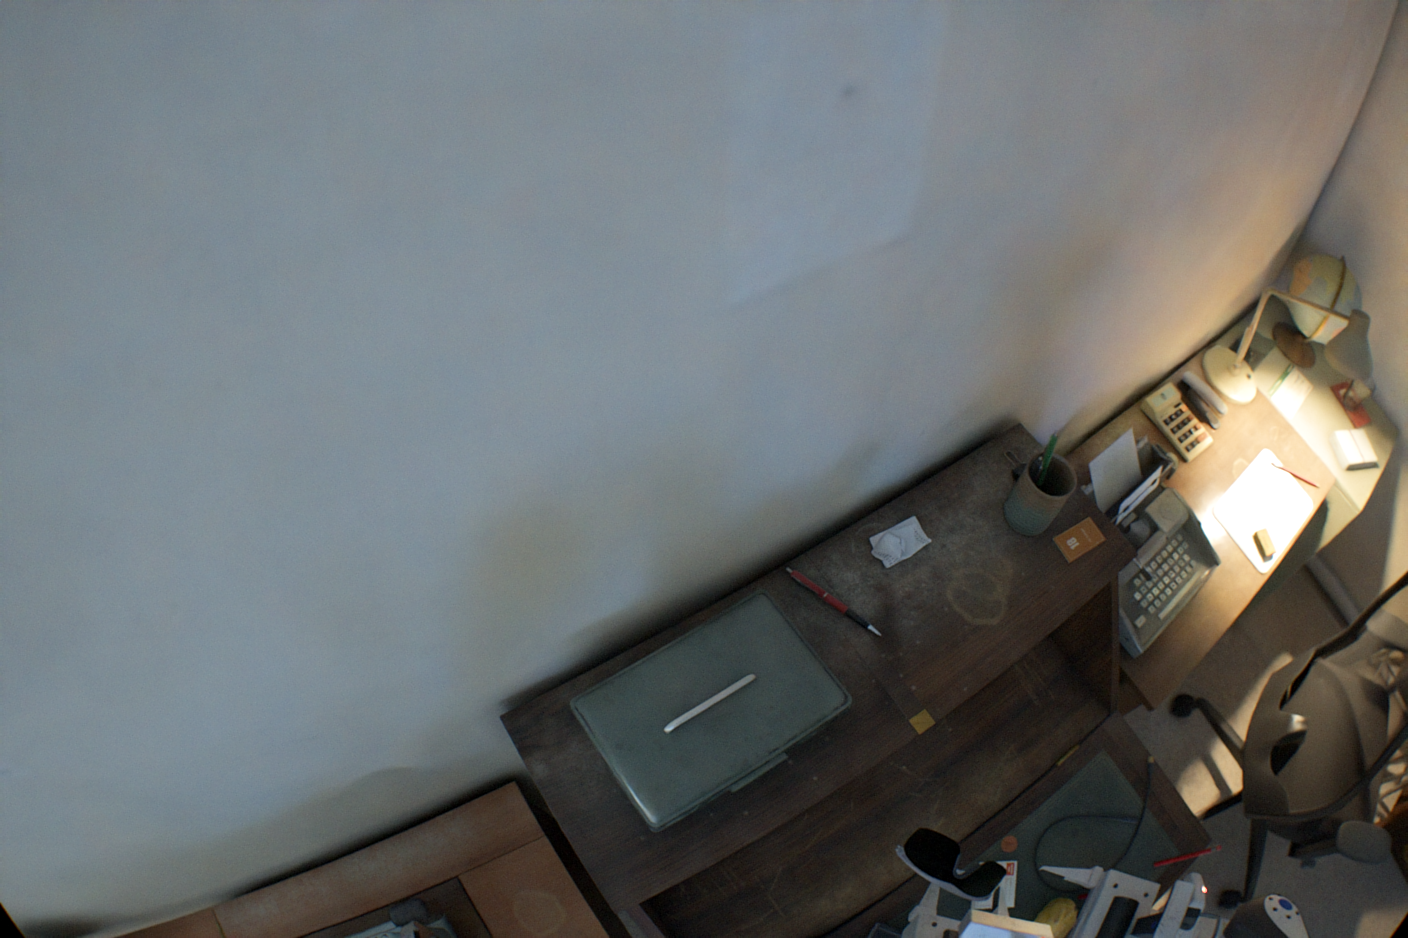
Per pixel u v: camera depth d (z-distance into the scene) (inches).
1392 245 52.31
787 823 39.69
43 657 14.59
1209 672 72.46
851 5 15.30
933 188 22.35
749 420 26.64
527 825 39.18
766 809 30.04
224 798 25.97
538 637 30.19
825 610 35.54
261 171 11.08
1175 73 24.79
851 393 29.33
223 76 9.31
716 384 23.95
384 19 10.38
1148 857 36.49
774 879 37.70
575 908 36.33
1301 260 59.14
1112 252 34.14
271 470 16.16
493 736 35.88
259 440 15.33
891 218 22.39
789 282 22.10
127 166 9.19
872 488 38.12
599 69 13.60
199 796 24.69
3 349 9.34
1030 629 34.66
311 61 10.17
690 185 17.28
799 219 20.23
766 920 36.23
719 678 30.35
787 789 30.56
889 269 24.42
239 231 11.63
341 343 14.97
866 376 28.99
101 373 11.42
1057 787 40.02
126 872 25.98
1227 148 33.71
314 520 18.22
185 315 12.02
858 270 23.52
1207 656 73.67
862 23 15.89
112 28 7.26
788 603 35.76
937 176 21.99
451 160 13.37
